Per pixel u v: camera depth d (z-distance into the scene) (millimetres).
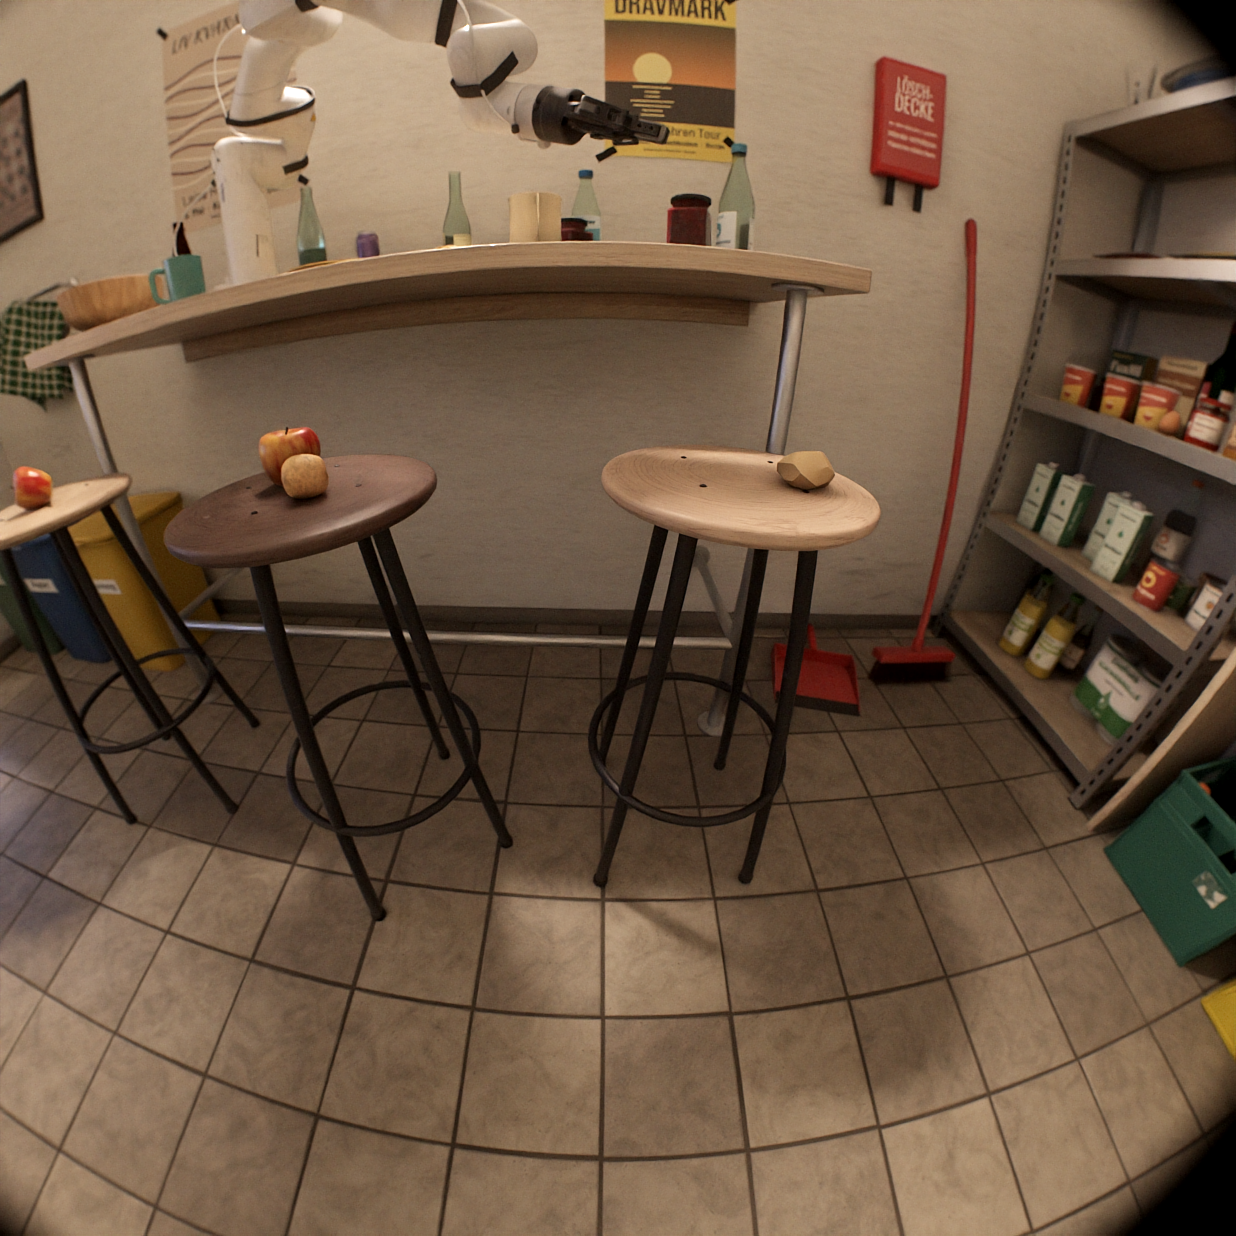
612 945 684
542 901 755
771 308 977
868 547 1296
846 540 396
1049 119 588
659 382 1098
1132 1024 370
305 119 566
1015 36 497
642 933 700
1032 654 1054
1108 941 504
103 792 857
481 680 1276
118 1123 337
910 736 1040
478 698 1215
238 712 1135
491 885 782
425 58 696
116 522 697
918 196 765
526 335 1053
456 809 924
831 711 1136
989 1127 339
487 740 1090
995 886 670
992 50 534
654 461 554
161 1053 446
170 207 843
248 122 513
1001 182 711
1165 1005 367
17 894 589
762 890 751
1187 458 525
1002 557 1271
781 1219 313
